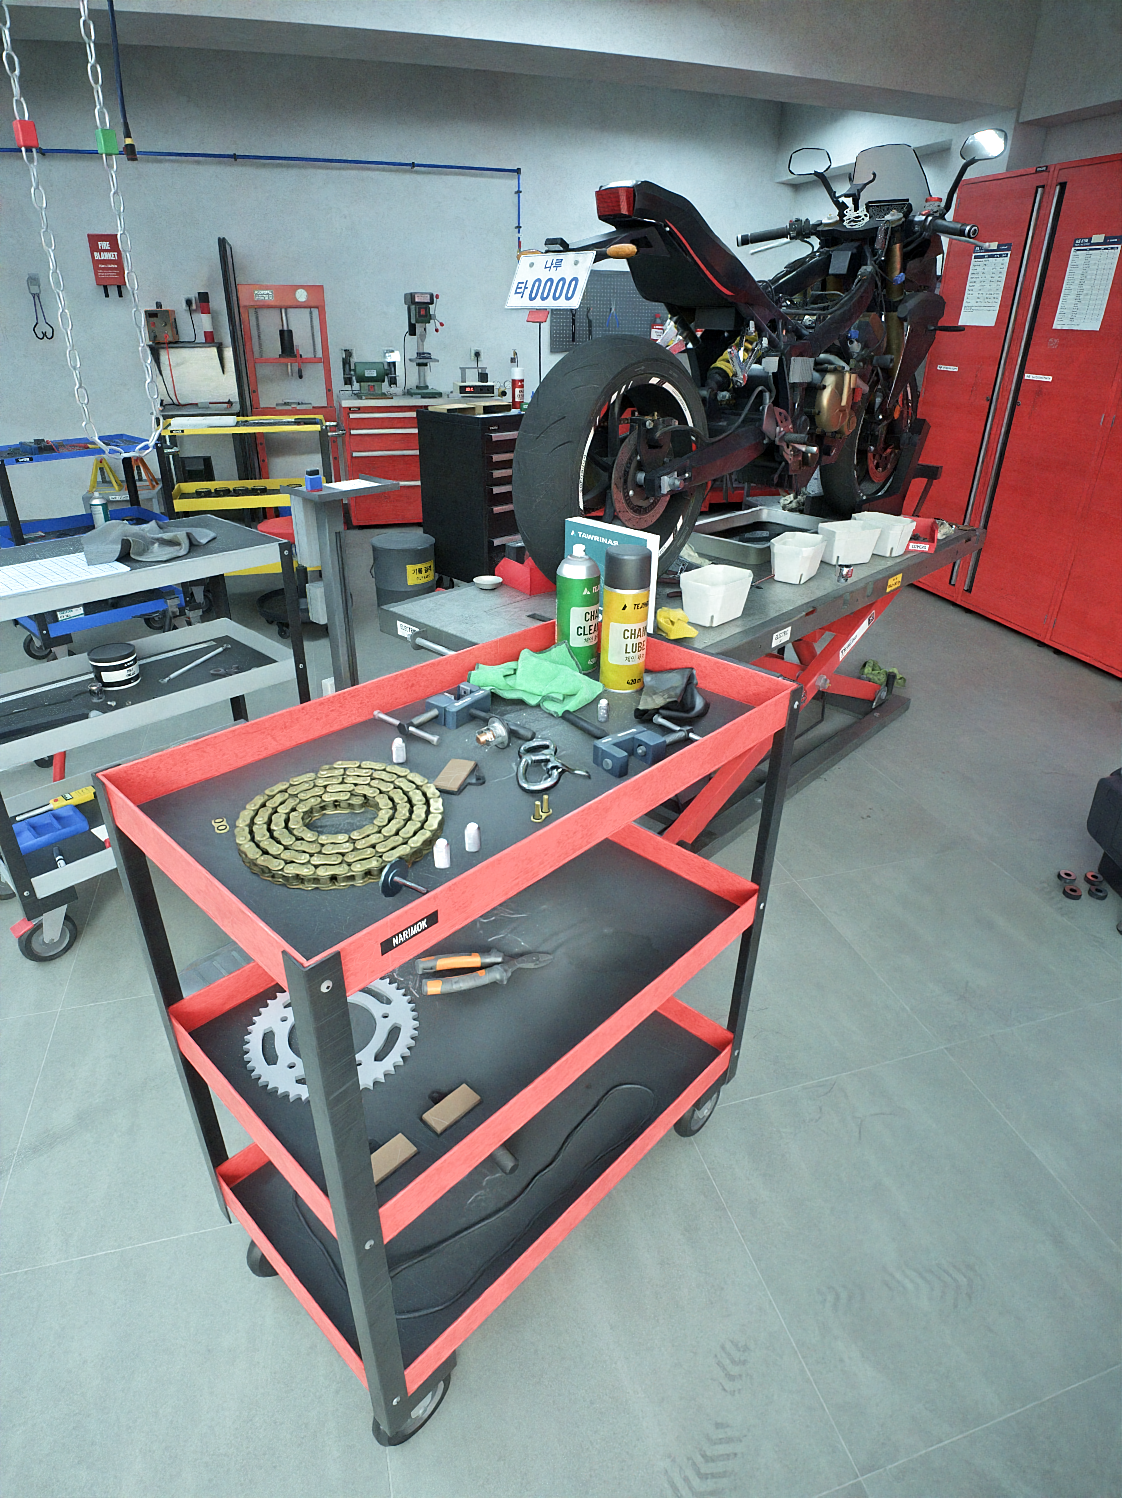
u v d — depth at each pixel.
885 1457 1.067
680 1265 1.301
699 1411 1.117
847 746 2.826
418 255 5.498
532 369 6.042
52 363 5.178
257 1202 1.174
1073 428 3.520
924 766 2.804
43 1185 1.391
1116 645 3.454
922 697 3.322
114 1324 1.196
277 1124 0.930
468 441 3.736
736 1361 1.175
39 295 4.959
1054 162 3.924
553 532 1.831
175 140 4.841
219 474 5.763
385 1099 0.965
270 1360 1.163
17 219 4.791
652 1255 1.316
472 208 5.460
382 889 0.745
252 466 5.235
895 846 2.372
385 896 0.753
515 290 1.716
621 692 1.187
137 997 1.792
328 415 5.473
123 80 4.638
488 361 5.932
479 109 5.210
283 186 5.106
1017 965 1.933
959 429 4.157
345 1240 0.781
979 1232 1.351
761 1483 1.042
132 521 3.493
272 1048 1.028
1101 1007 1.812
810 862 2.295
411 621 1.978
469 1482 1.039
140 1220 1.343
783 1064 1.667
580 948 1.205
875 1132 1.525
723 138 5.685
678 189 5.758
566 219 5.649
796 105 5.530
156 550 1.819
